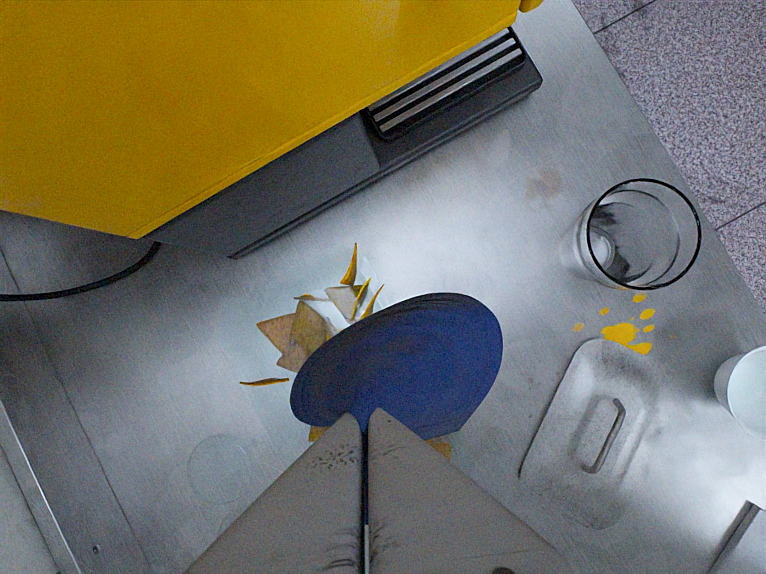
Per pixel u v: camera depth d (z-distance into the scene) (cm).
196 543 56.6
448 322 23.3
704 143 140.6
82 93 20.9
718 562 51.0
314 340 55.7
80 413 58.6
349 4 24.5
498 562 10.5
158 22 19.5
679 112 141.6
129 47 19.9
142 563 56.1
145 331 58.4
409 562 10.7
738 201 138.9
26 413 52.1
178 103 24.9
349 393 18.0
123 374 58.3
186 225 39.9
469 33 33.9
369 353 20.2
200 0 19.6
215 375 57.4
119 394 58.3
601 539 52.8
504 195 55.5
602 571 52.6
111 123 23.7
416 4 27.5
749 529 50.3
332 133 37.8
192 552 56.6
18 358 54.8
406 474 13.8
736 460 51.9
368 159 47.5
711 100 141.0
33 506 49.1
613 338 53.6
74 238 59.7
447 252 55.7
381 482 13.6
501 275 55.1
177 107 25.2
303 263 51.8
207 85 24.8
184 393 57.6
